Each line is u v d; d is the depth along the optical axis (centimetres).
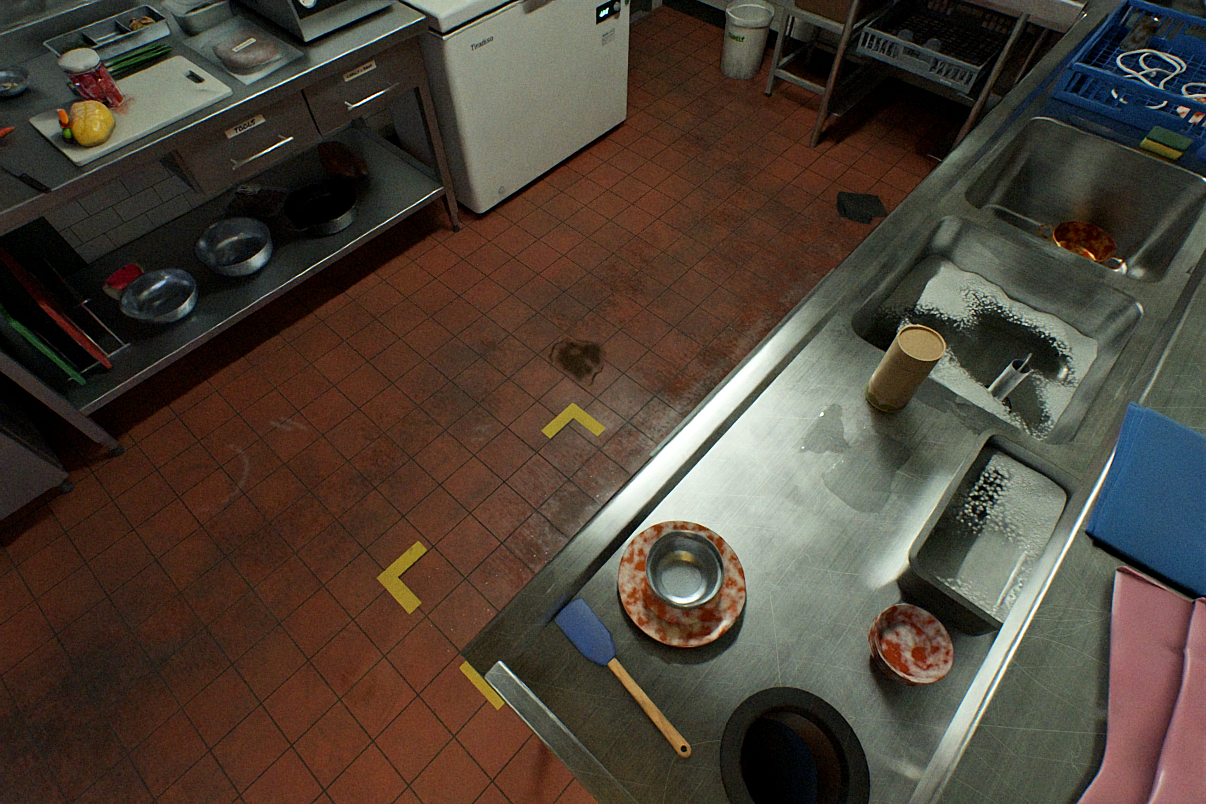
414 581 187.5
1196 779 36.9
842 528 105.0
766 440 114.6
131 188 227.6
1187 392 54.6
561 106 272.2
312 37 189.2
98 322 212.2
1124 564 46.1
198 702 169.3
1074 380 138.0
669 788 84.5
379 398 224.6
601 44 269.1
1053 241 174.6
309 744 163.6
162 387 227.7
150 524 198.1
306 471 208.3
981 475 103.1
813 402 119.2
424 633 179.1
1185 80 180.8
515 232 273.1
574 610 96.7
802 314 128.9
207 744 163.7
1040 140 175.2
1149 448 50.6
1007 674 42.0
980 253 150.4
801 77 341.4
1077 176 174.3
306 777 159.5
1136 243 174.2
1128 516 47.4
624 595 96.6
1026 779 38.6
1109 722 39.7
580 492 203.5
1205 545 46.2
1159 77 179.6
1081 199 177.0
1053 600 44.7
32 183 152.7
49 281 224.7
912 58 252.9
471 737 164.3
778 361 122.2
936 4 283.7
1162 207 165.6
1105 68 183.6
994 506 100.1
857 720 88.9
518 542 194.1
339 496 203.2
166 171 233.0
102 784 158.9
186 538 195.4
